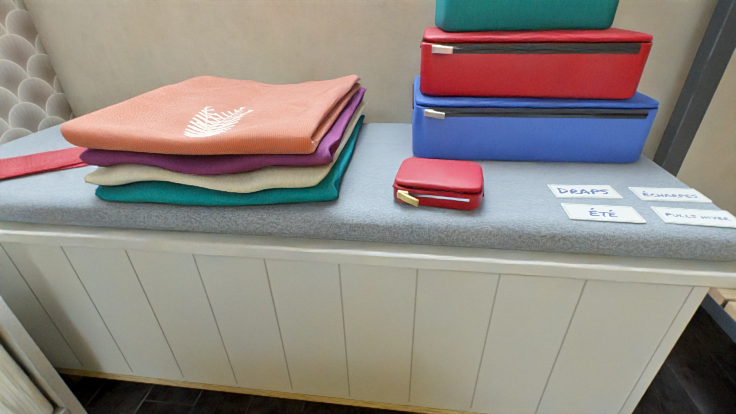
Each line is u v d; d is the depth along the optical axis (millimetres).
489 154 508
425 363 535
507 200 416
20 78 773
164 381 648
